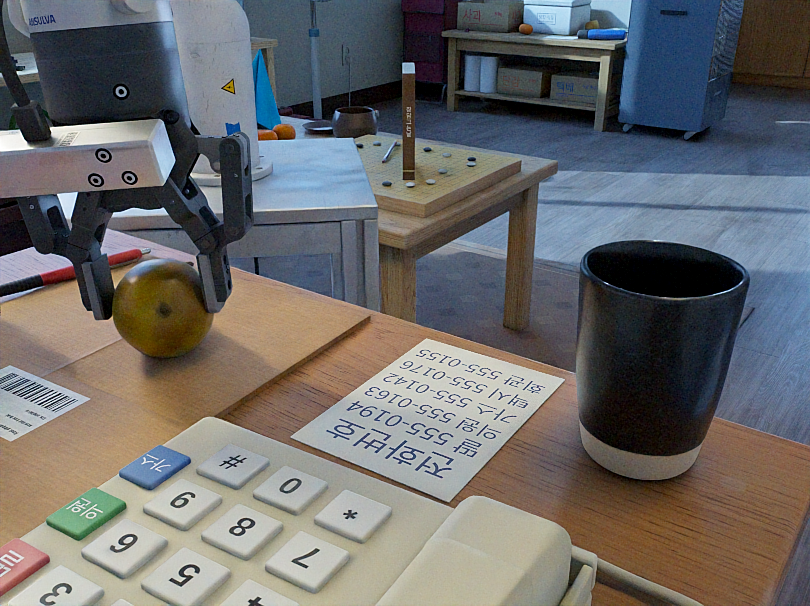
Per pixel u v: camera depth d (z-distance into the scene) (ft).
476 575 0.870
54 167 1.283
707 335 1.175
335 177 3.163
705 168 11.940
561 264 8.463
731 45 13.411
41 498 1.266
